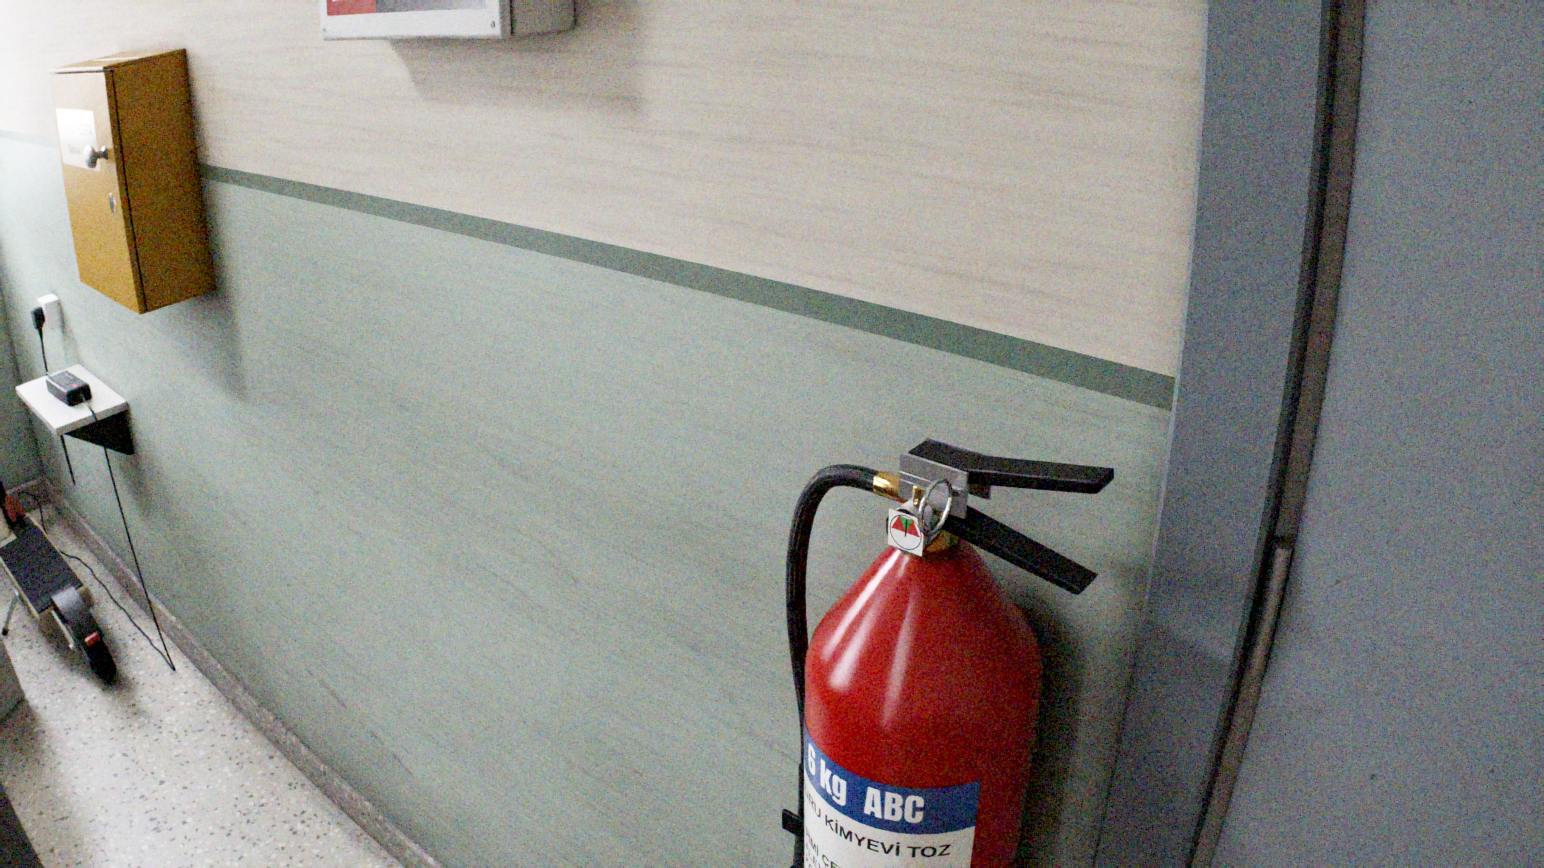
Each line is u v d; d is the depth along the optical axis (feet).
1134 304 2.162
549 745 4.257
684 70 2.712
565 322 3.322
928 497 2.060
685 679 3.516
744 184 2.710
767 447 2.947
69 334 7.419
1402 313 1.766
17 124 7.136
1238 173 1.840
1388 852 2.063
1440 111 1.608
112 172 4.523
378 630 4.977
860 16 2.344
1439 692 1.904
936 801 2.244
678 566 3.347
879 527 2.786
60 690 7.144
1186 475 2.095
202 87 4.561
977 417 2.495
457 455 3.973
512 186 3.287
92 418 6.565
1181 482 2.107
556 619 3.895
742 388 2.936
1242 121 1.803
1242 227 1.868
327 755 6.181
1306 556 2.027
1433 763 1.946
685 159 2.807
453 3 2.815
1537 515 1.688
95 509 8.482
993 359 2.419
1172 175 2.021
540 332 3.417
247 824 6.096
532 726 4.293
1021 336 2.356
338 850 5.967
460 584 4.279
